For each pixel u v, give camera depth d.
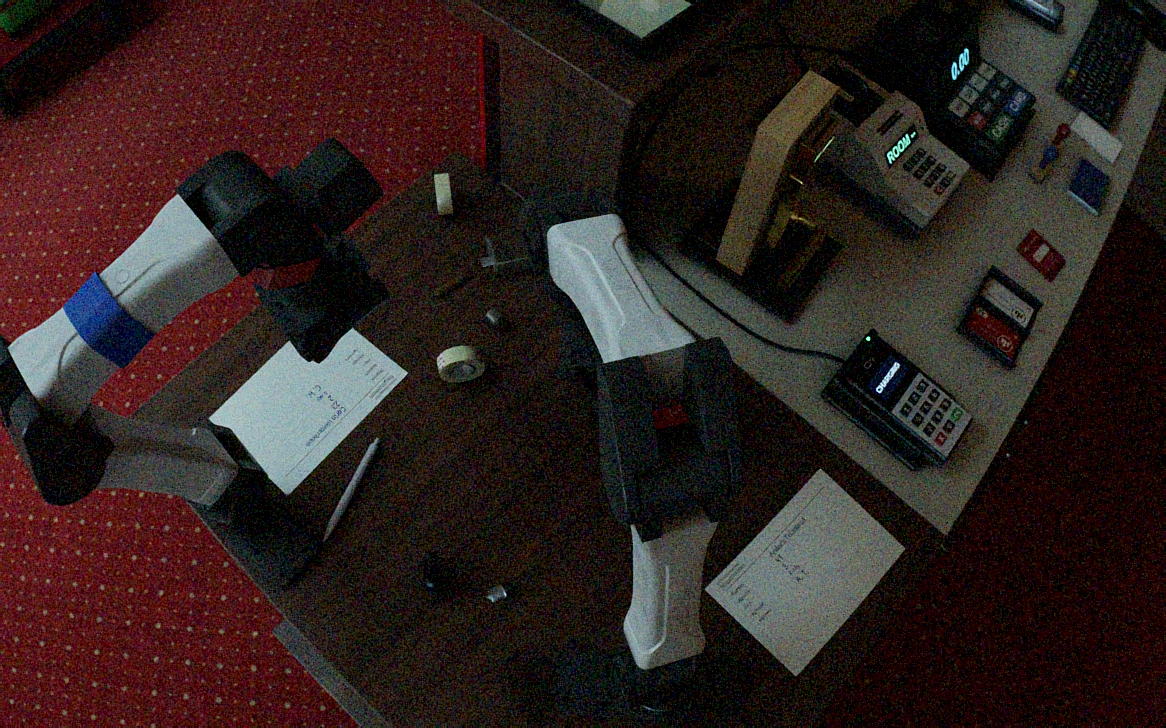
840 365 1.080
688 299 1.122
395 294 1.114
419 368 1.062
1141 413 1.890
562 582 0.935
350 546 0.947
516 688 0.873
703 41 0.912
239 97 2.318
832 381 1.037
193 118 2.278
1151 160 2.078
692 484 0.600
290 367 1.056
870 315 1.119
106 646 1.556
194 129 2.257
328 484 0.983
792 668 0.886
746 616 0.917
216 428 0.850
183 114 2.286
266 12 2.509
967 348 1.098
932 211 1.131
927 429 0.991
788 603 0.924
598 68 0.883
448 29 2.466
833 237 1.182
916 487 0.996
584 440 1.021
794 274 1.013
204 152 2.214
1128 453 1.833
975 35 1.302
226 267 0.613
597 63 0.887
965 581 1.681
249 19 2.493
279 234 0.627
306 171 0.673
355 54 2.407
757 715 0.860
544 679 0.879
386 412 1.031
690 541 0.640
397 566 0.938
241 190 0.603
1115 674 1.548
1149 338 2.008
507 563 0.944
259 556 0.924
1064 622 1.622
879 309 1.124
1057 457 1.829
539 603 0.922
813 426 1.037
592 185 1.050
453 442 1.015
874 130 1.159
